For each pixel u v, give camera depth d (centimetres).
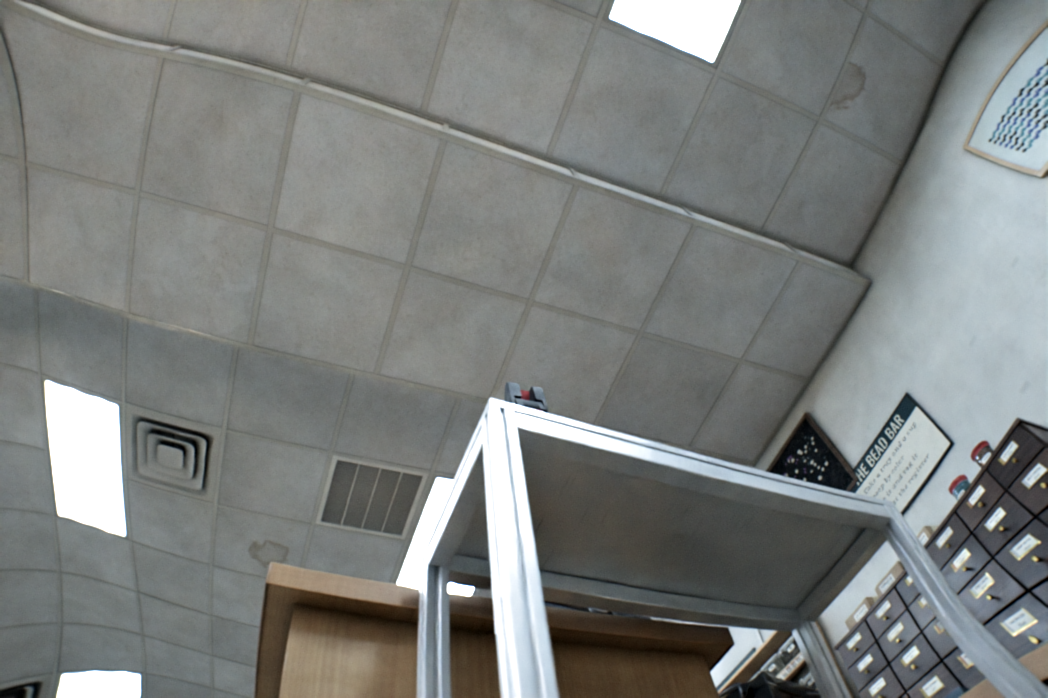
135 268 267.9
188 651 438.3
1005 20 256.3
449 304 294.8
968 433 234.1
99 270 265.5
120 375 316.0
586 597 109.7
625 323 311.2
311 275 279.9
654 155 292.5
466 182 267.5
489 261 286.5
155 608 410.4
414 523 389.0
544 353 314.5
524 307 300.3
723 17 265.8
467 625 106.3
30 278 261.2
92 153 239.4
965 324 249.9
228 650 438.4
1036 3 248.1
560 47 264.8
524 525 72.0
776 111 288.5
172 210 258.0
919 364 272.5
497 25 257.8
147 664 445.5
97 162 241.8
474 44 260.4
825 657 115.4
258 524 376.1
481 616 105.3
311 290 283.3
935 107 288.5
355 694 88.6
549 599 108.8
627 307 306.7
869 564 267.7
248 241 269.1
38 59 218.6
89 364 310.1
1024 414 208.3
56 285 265.1
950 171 273.6
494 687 98.6
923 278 281.5
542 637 59.3
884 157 305.2
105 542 374.3
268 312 286.4
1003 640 177.9
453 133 266.2
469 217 275.2
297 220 267.2
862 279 314.1
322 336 295.3
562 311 303.4
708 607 117.7
